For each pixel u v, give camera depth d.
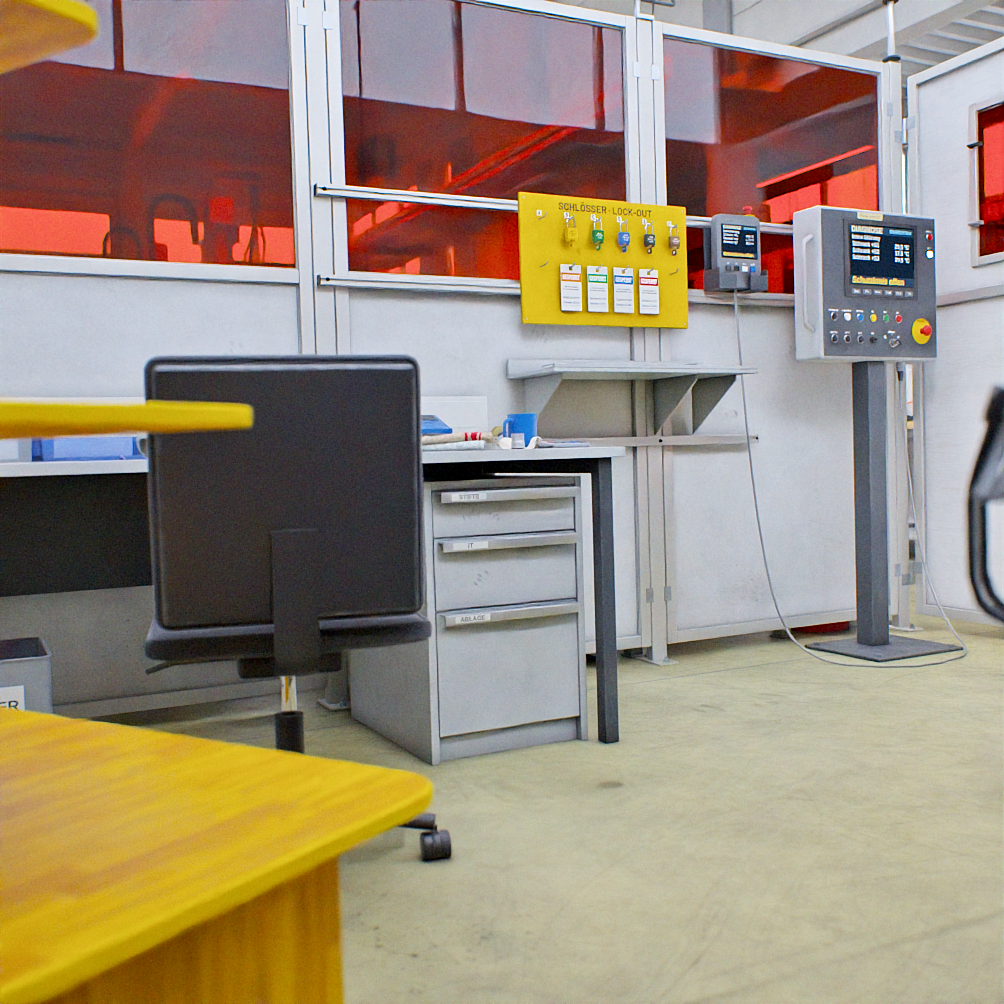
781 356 4.003
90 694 2.942
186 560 1.682
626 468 3.706
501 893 1.821
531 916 1.727
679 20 9.727
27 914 0.780
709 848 1.998
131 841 0.925
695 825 2.122
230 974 0.925
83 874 0.853
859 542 3.915
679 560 3.813
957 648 3.808
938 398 4.159
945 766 2.459
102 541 2.804
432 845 1.963
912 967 1.521
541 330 3.547
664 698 3.215
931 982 1.478
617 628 3.701
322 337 3.197
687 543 3.827
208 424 0.962
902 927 1.648
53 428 0.919
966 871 1.855
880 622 3.892
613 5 10.646
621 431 3.694
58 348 2.890
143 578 2.851
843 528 4.156
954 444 4.099
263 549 1.711
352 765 1.135
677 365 3.404
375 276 3.268
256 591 1.716
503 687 2.668
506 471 3.164
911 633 4.187
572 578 2.751
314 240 3.181
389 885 1.869
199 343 3.055
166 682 3.031
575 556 2.757
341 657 1.888
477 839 2.081
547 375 3.356
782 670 3.567
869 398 3.849
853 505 4.176
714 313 3.861
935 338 3.950
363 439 1.732
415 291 3.346
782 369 4.006
